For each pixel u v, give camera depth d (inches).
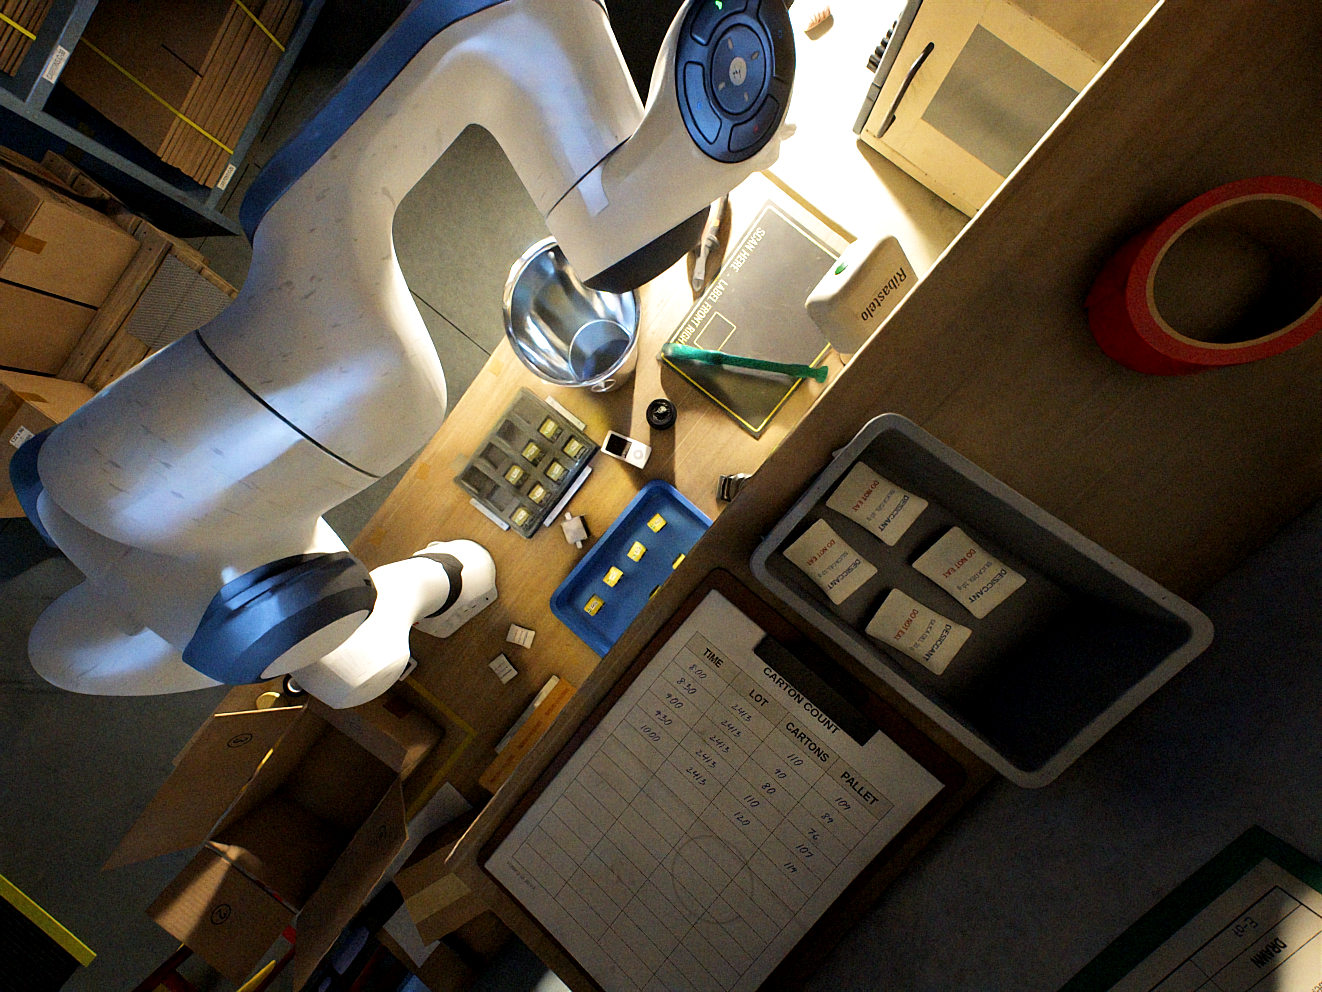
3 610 79.66
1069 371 12.46
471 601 36.28
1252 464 12.21
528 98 11.05
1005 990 10.70
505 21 10.42
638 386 35.20
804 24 34.02
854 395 13.02
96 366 69.72
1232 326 12.08
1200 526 12.40
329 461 10.66
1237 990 8.35
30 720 80.37
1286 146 11.79
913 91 29.36
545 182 12.07
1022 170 12.32
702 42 9.82
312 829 39.23
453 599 32.76
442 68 10.44
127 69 60.64
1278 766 9.70
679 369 34.67
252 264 10.15
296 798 40.24
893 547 13.10
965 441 12.80
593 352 35.39
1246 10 11.73
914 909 13.15
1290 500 12.19
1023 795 12.71
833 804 13.66
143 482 9.54
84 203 66.48
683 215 12.45
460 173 67.49
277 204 9.86
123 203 68.79
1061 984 10.08
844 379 13.03
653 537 35.77
